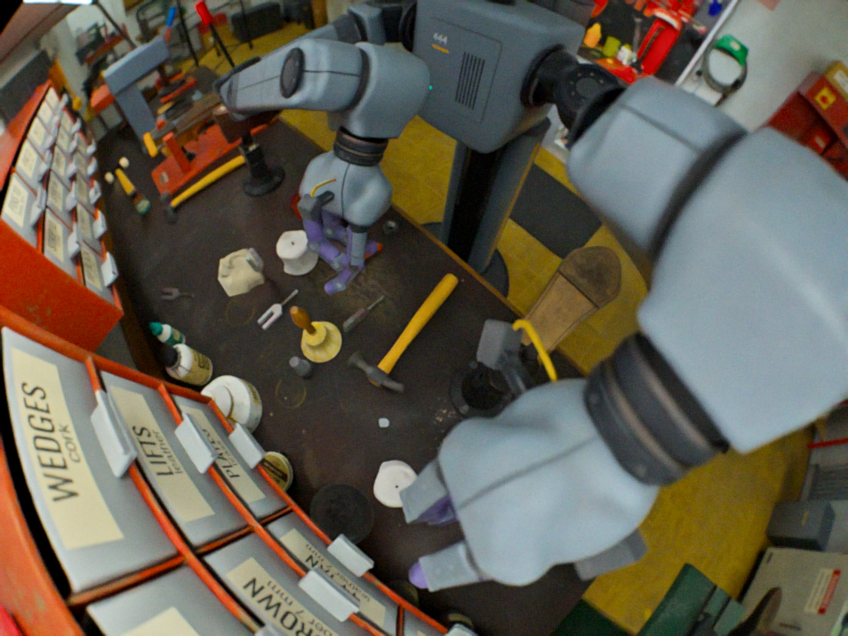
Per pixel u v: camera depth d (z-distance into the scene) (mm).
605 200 107
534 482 99
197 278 566
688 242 77
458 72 455
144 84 849
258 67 221
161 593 68
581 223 1985
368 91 222
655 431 89
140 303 513
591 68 363
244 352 545
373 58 204
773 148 53
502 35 359
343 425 545
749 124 1279
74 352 103
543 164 2126
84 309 179
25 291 94
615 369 109
